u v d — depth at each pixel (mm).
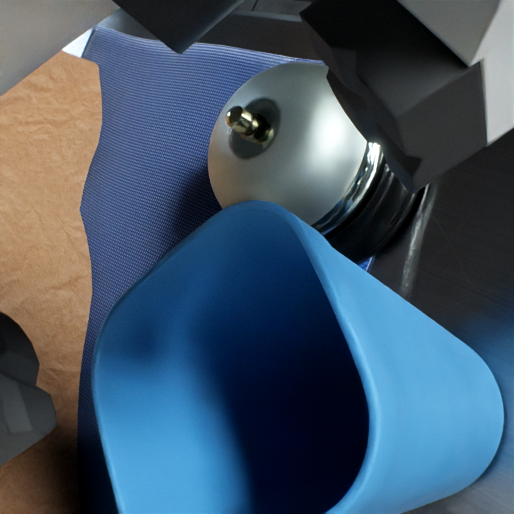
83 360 308
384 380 101
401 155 65
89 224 333
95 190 338
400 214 211
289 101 204
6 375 72
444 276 201
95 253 323
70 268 303
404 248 213
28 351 79
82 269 309
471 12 51
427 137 60
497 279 189
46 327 291
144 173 313
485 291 191
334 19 62
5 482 252
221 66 296
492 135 65
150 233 298
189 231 281
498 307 187
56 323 294
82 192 329
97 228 327
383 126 62
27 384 74
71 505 268
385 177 210
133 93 338
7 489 252
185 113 304
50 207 312
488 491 174
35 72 332
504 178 195
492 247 193
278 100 207
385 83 57
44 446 269
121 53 358
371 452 93
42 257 295
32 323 286
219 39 305
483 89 58
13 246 287
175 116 308
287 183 201
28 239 295
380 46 58
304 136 198
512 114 64
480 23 51
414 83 56
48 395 76
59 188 320
